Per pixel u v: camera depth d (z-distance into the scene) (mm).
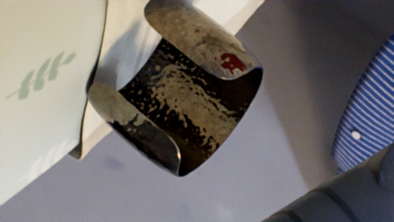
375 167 226
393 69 1078
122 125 442
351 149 1189
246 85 462
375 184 223
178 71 478
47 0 377
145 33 460
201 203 1390
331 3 1599
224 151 1440
